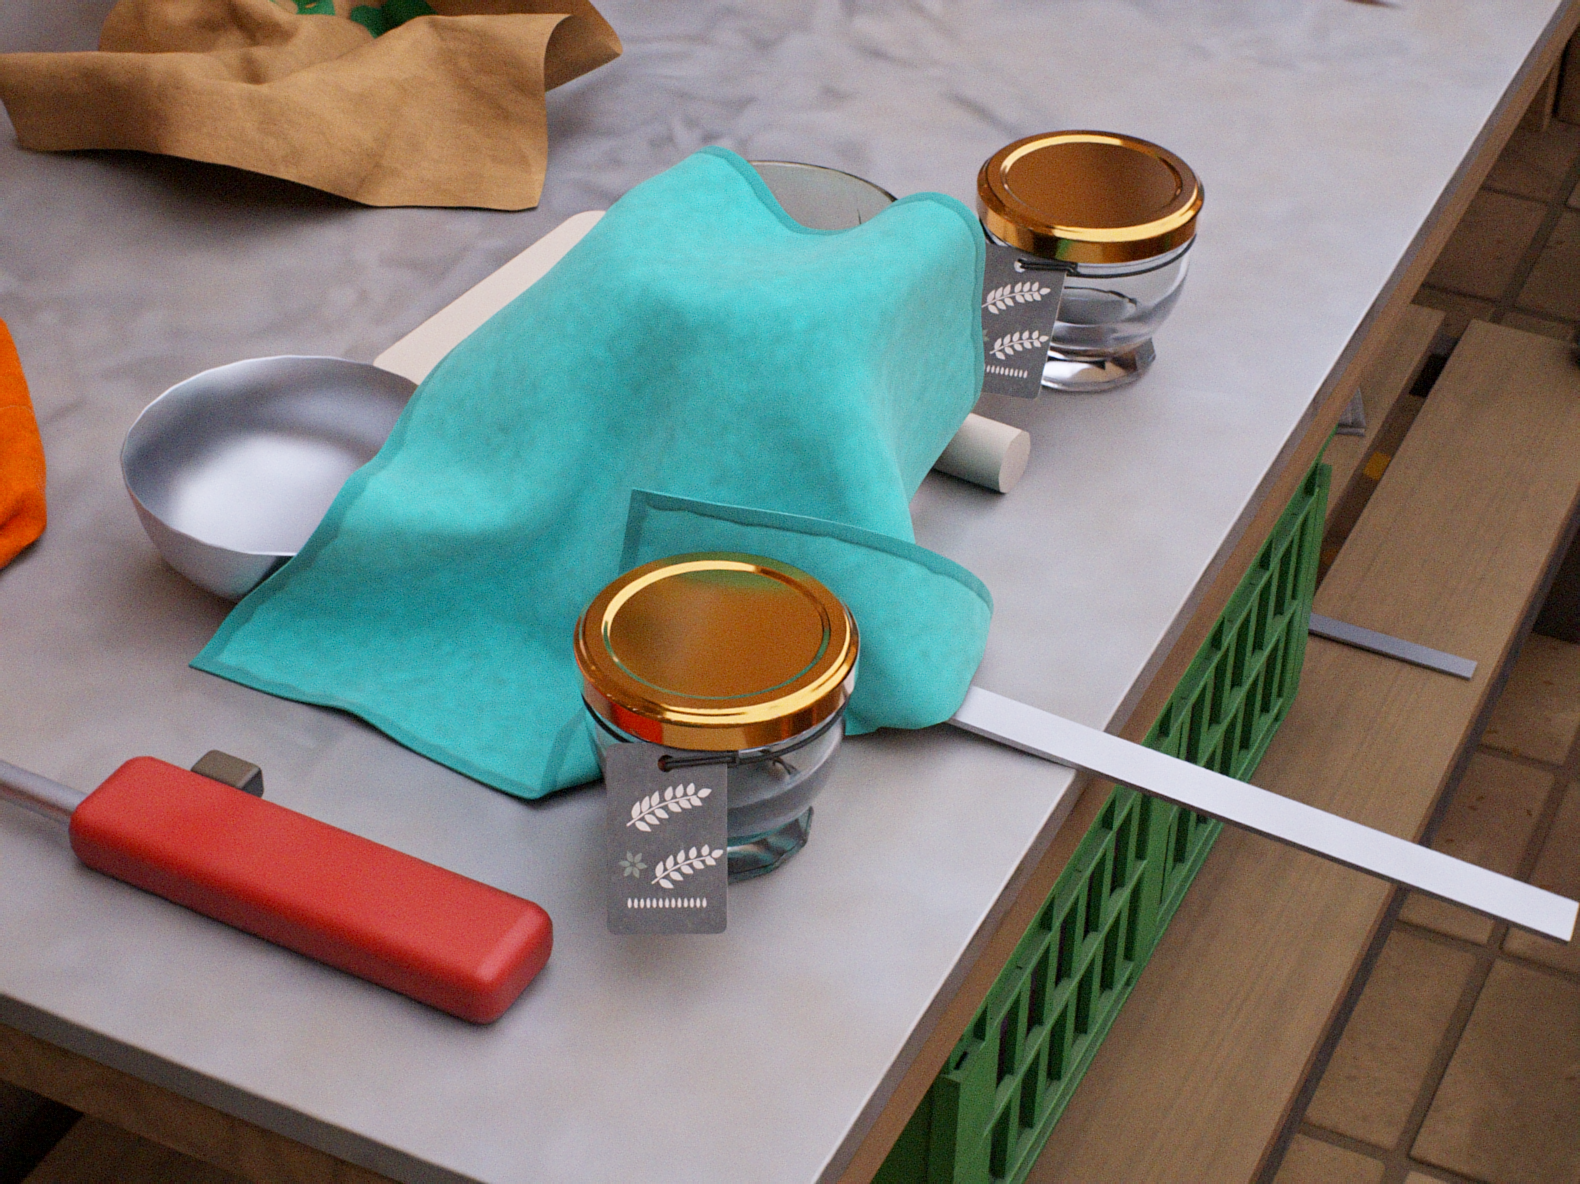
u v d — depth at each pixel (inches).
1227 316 36.02
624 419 29.26
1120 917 57.83
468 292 35.71
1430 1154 69.12
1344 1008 61.98
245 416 32.27
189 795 27.56
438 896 26.50
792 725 26.26
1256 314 36.07
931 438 31.47
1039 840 28.43
